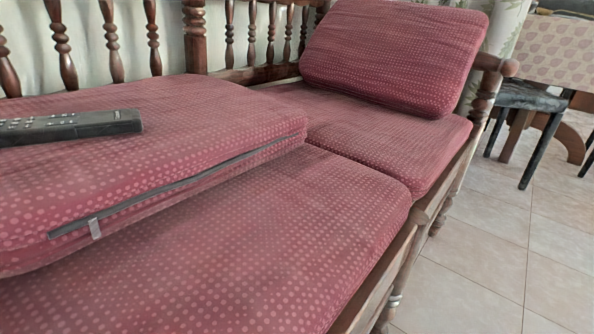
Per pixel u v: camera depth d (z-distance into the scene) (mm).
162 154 357
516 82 1528
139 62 689
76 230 293
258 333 260
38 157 319
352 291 356
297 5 963
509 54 1070
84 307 260
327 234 378
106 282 282
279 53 1059
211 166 399
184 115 454
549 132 1359
